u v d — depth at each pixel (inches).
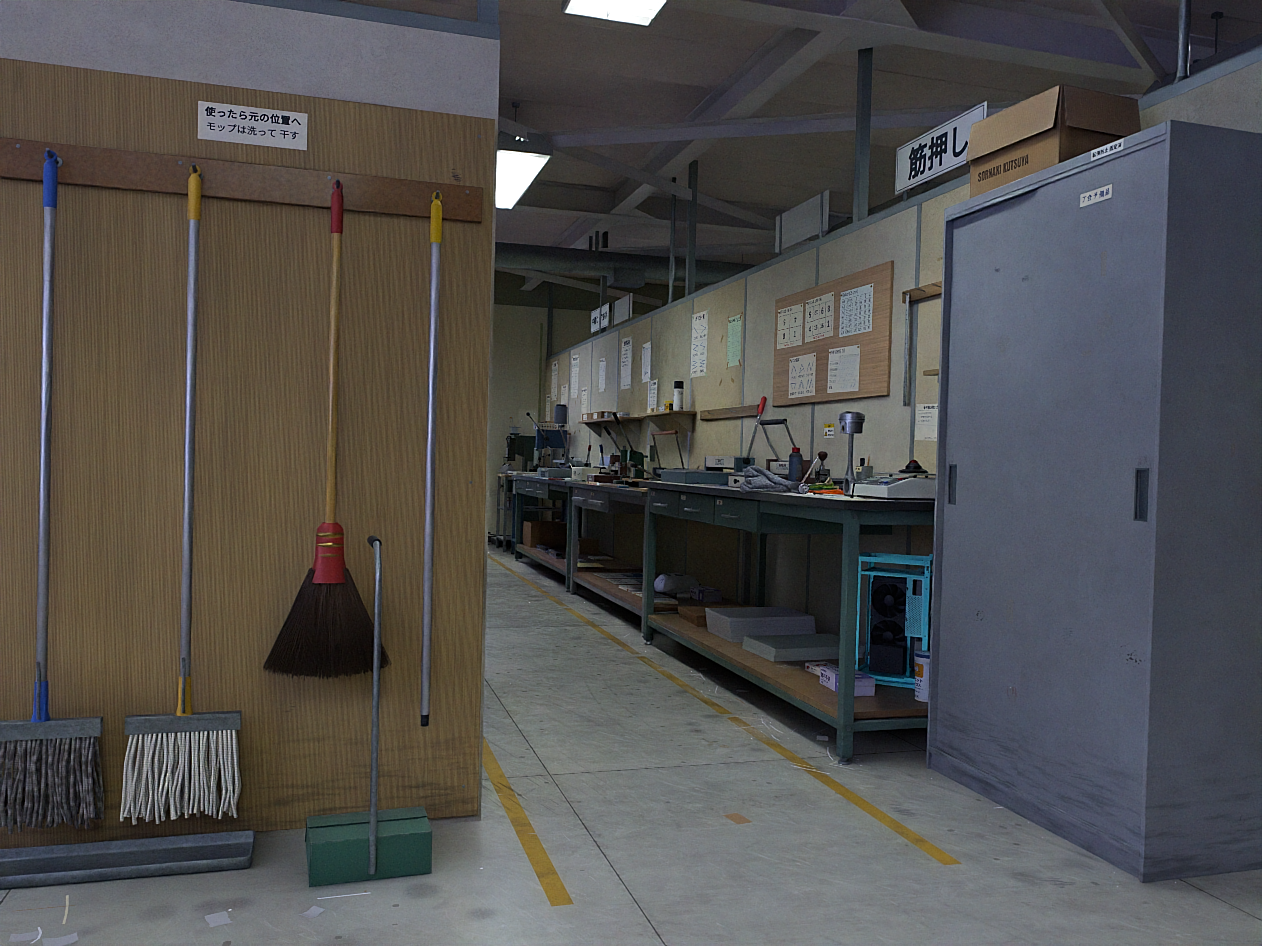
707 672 181.07
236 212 95.74
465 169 101.85
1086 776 100.59
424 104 101.02
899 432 167.03
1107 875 94.75
